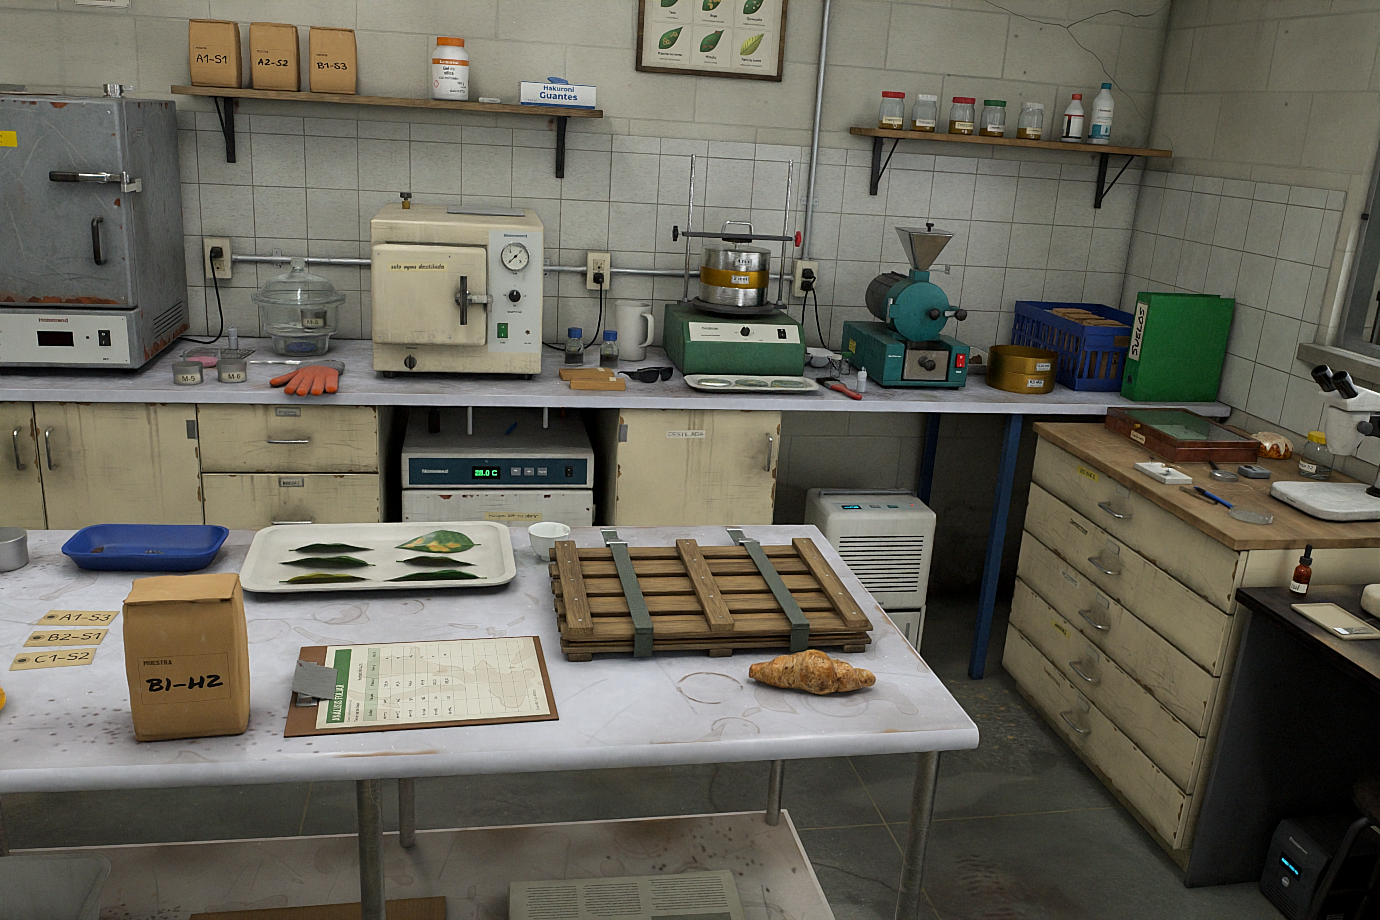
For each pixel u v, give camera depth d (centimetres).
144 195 282.0
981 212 369.6
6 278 265.9
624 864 207.8
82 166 261.7
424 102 305.1
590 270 346.7
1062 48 358.6
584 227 346.7
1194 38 348.9
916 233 317.4
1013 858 262.2
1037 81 360.4
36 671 139.1
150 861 198.9
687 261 328.3
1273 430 314.5
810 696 146.5
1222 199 335.3
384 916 137.8
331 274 336.6
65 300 269.9
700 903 194.5
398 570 176.1
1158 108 368.0
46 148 259.1
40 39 303.3
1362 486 264.8
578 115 313.8
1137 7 359.1
